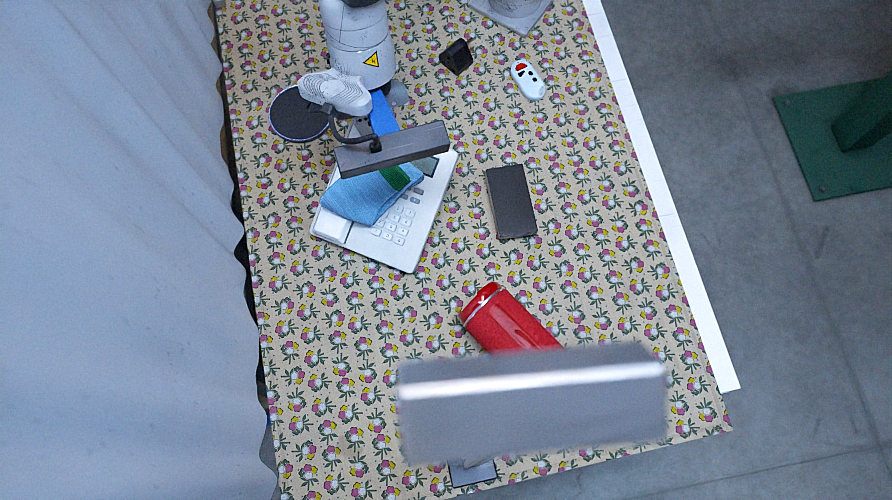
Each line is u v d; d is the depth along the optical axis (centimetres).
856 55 203.6
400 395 22.0
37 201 43.1
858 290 179.4
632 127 104.8
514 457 88.4
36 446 39.6
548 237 98.5
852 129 185.0
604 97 106.2
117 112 62.0
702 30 206.6
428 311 94.9
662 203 100.6
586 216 99.6
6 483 34.7
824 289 179.5
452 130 104.3
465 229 98.9
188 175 77.9
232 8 111.9
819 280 180.3
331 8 68.9
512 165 99.6
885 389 170.9
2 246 38.5
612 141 103.6
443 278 96.5
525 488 163.2
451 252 97.7
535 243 98.2
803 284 180.0
